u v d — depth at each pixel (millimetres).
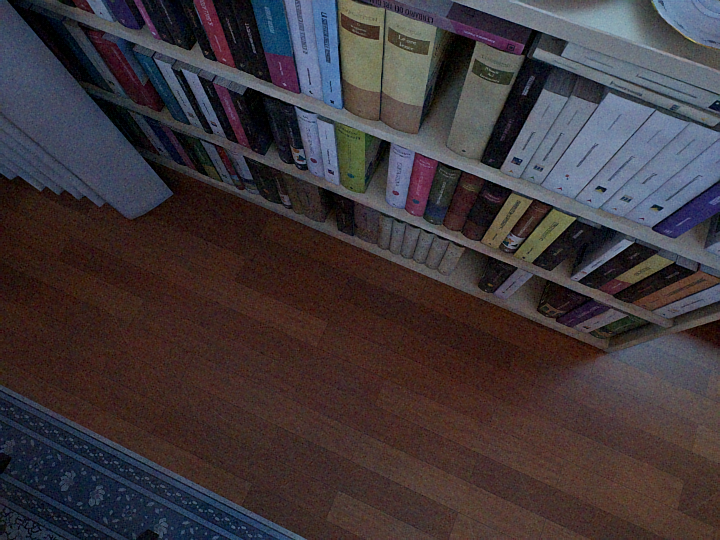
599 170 655
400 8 551
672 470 1153
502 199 823
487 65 573
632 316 1025
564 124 606
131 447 1168
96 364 1225
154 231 1328
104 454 1159
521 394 1204
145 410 1193
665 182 626
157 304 1269
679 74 463
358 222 1192
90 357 1230
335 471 1153
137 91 1045
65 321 1257
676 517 1124
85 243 1318
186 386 1209
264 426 1182
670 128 540
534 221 843
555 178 708
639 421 1185
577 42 478
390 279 1289
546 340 1242
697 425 1183
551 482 1146
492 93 610
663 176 615
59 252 1311
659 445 1169
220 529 1113
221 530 1112
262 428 1181
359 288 1282
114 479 1143
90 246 1316
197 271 1295
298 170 1052
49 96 885
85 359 1229
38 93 867
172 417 1188
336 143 894
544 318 1228
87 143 1020
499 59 557
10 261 1303
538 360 1228
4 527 1114
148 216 1341
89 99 946
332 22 614
